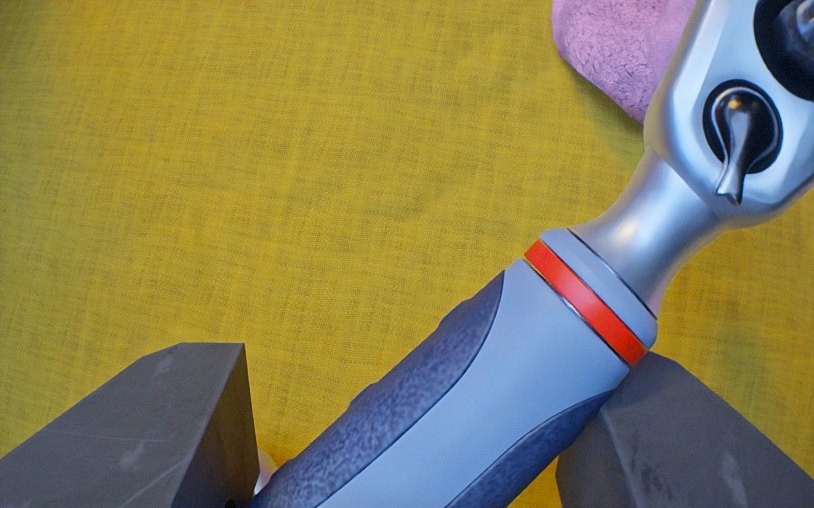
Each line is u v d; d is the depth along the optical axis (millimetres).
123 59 201
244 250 182
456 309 88
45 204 197
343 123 183
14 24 215
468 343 80
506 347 77
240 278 180
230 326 178
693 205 73
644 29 146
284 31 192
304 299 176
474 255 170
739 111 67
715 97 70
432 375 82
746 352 152
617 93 153
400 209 176
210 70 194
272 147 186
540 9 180
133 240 188
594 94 172
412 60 183
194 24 199
